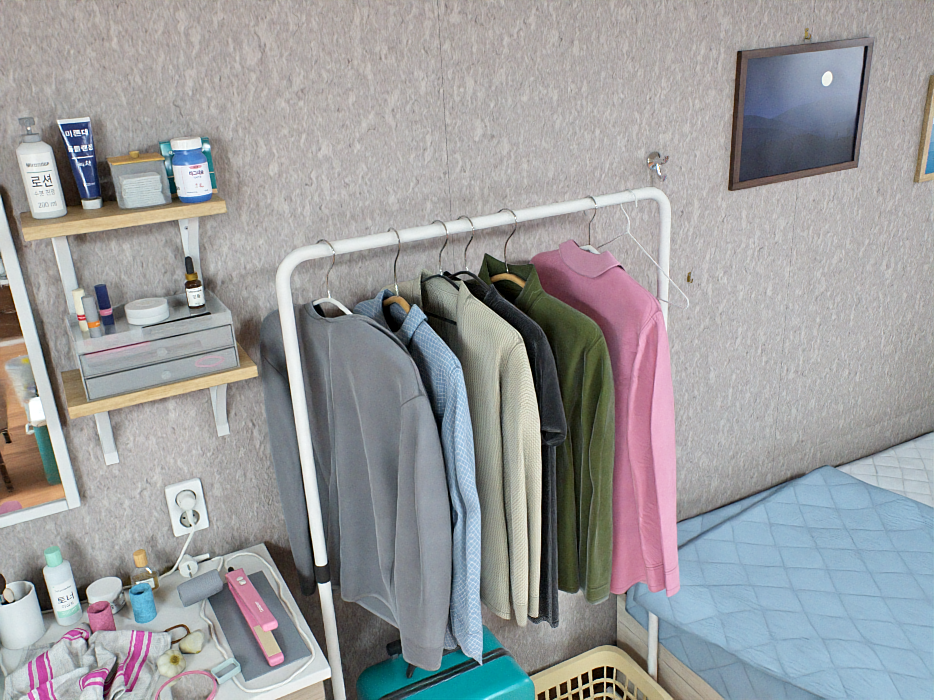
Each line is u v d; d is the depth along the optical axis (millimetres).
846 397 2728
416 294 1684
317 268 1768
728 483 2589
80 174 1457
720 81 2110
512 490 1599
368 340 1459
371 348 1459
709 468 2528
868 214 2512
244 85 1594
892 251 2613
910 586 2098
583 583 1827
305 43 1622
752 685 1978
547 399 1561
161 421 1713
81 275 1562
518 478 1574
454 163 1841
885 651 1882
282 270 1470
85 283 1569
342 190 1742
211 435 1771
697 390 2405
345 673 2124
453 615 1705
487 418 1605
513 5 1795
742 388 2489
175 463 1753
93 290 1579
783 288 2441
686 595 2095
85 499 1690
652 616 2215
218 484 1812
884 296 2662
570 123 1947
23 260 1511
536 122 1905
